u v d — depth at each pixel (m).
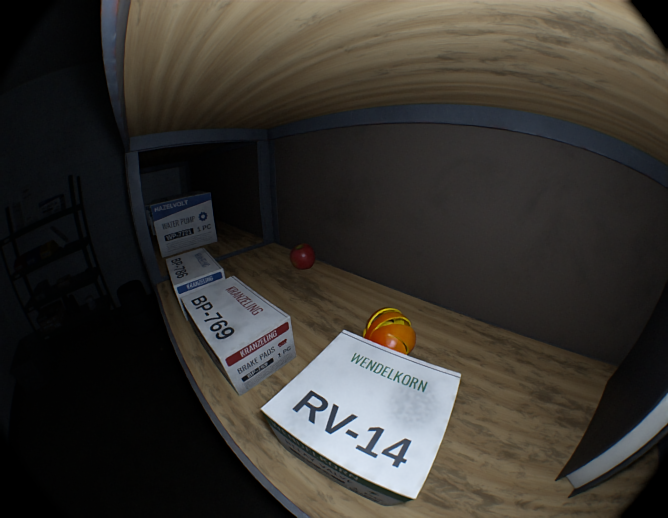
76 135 0.733
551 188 0.239
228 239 0.813
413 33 0.117
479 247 0.359
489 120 0.264
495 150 0.286
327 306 0.440
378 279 0.540
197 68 0.150
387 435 0.116
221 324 0.252
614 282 0.175
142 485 0.326
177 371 1.136
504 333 0.335
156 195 1.650
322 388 0.156
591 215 0.196
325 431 0.120
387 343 0.259
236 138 0.551
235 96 0.275
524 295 0.317
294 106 0.382
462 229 0.372
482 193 0.327
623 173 0.125
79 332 1.057
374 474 0.089
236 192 0.904
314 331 0.370
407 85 0.248
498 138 0.275
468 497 0.100
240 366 0.227
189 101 0.243
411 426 0.121
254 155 0.732
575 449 0.083
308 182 0.594
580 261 0.226
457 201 0.363
